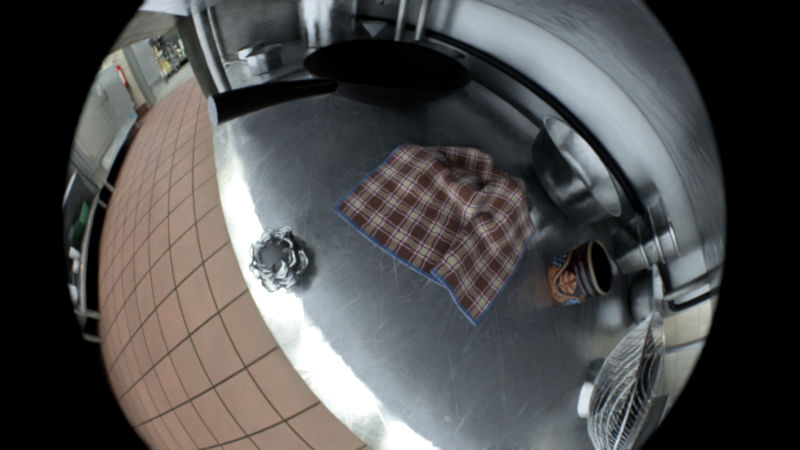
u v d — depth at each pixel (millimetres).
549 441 107
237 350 283
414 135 336
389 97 255
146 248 300
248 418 205
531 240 270
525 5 144
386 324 196
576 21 75
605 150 312
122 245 250
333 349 176
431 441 131
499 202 250
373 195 263
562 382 163
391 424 141
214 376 231
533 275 243
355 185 271
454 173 275
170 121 605
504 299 223
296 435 216
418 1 463
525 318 212
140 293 230
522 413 145
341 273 215
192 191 430
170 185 422
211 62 237
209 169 477
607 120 281
